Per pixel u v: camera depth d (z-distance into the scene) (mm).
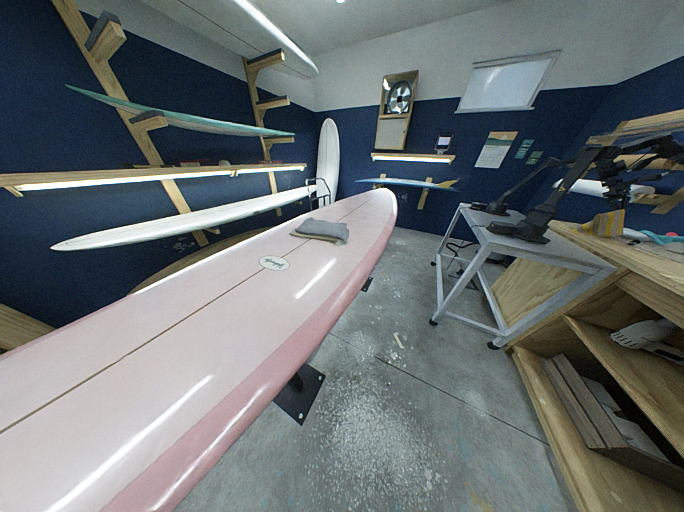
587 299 701
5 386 165
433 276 1797
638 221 970
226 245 1940
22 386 166
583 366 792
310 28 1758
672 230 826
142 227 1074
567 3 1246
